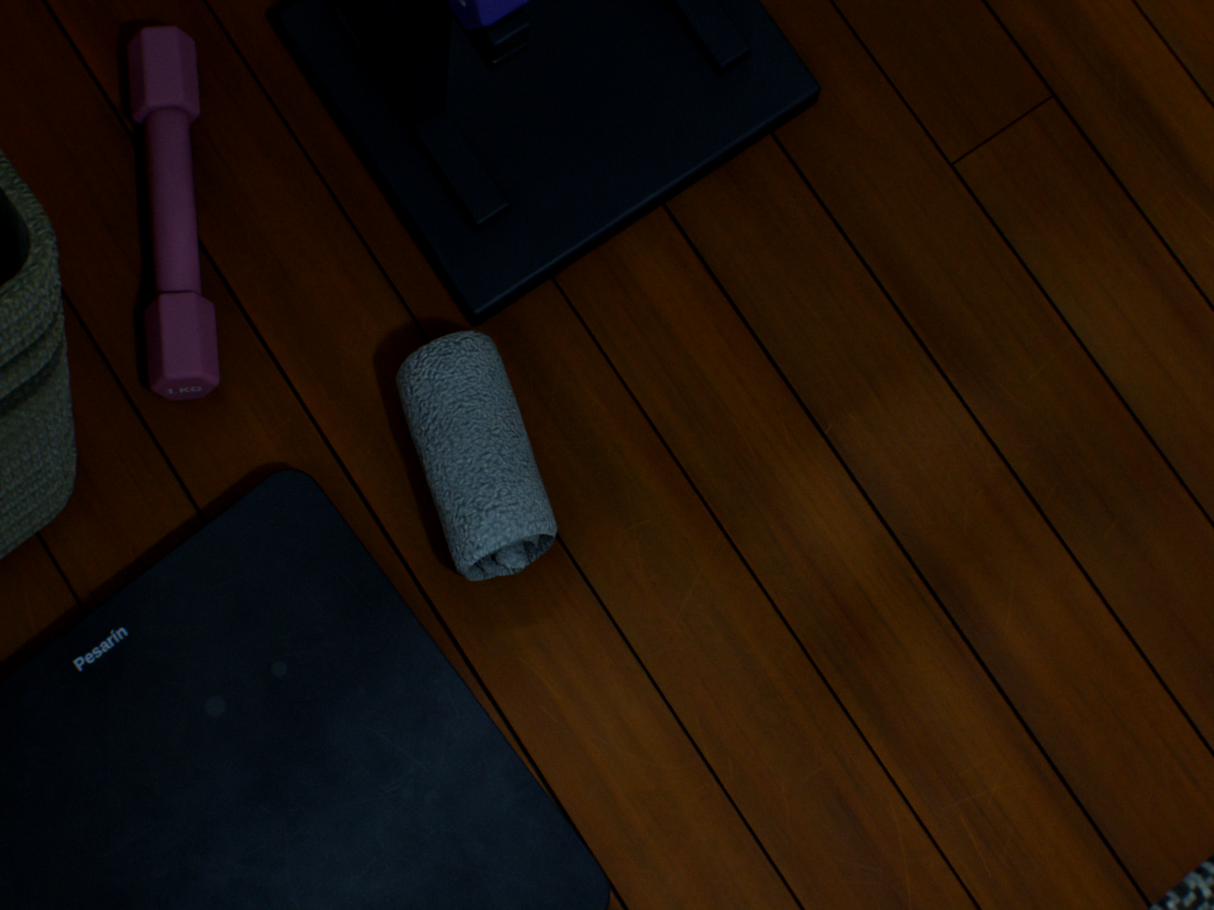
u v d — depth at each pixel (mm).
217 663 1494
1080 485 1601
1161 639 1573
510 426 1525
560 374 1595
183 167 1586
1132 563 1587
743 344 1612
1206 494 1606
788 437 1594
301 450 1565
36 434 1412
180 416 1565
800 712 1539
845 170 1656
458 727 1494
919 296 1632
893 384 1612
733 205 1641
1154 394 1625
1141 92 1692
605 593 1552
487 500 1502
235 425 1566
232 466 1558
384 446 1570
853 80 1677
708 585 1560
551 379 1593
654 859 1503
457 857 1470
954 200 1656
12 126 1616
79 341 1575
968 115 1676
